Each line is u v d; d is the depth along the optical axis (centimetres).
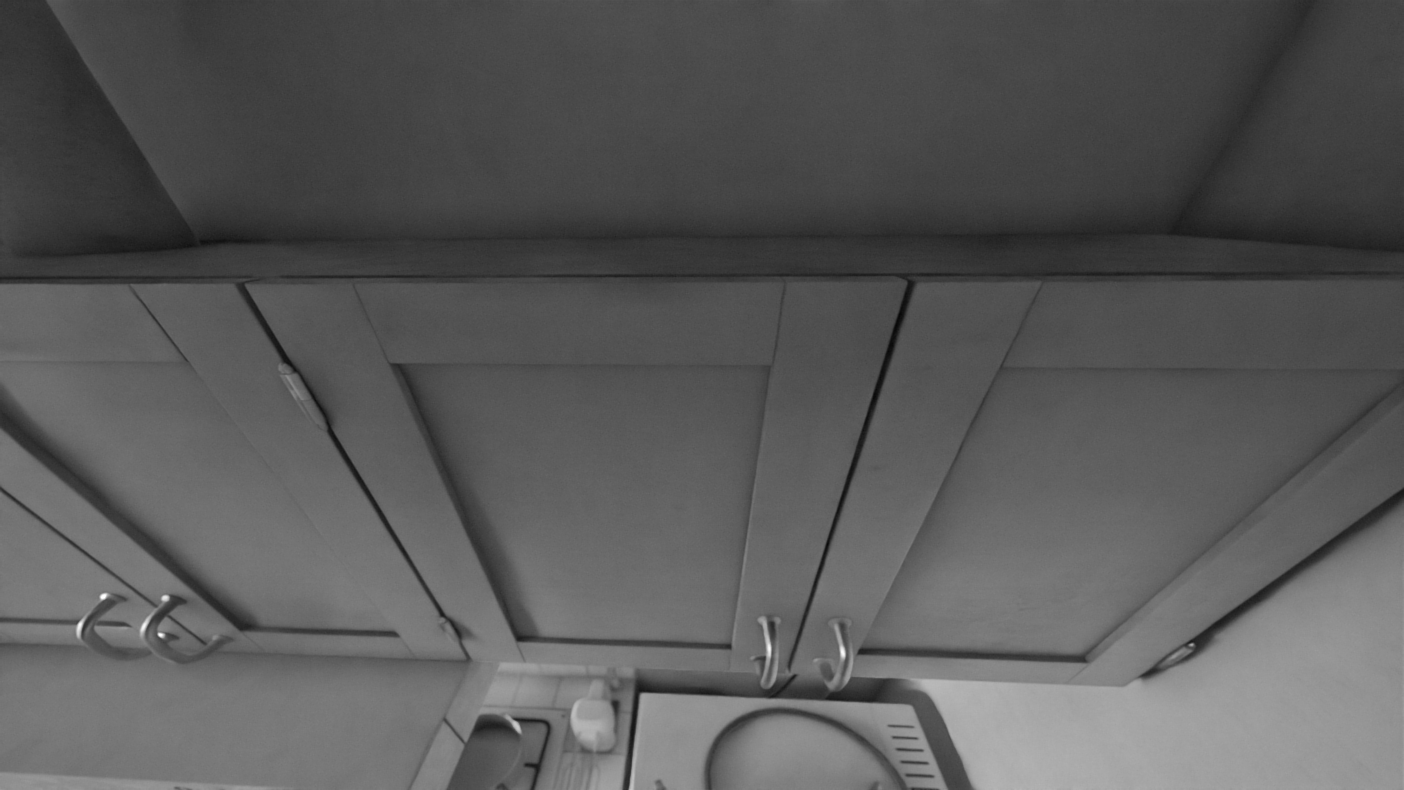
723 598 43.7
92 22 41.9
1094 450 30.5
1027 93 41.8
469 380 29.4
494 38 41.2
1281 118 39.3
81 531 40.6
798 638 47.1
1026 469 31.8
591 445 32.4
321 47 42.2
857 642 46.2
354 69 43.1
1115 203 47.0
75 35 42.5
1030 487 32.9
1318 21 37.1
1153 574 38.3
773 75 41.9
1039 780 64.7
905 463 31.0
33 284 25.9
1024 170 45.6
